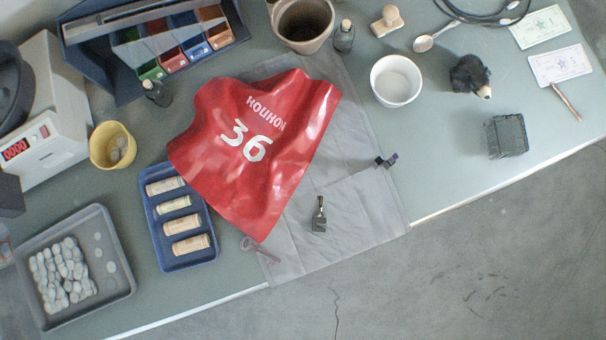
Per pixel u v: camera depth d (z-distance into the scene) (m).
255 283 0.805
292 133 0.821
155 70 0.796
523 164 0.833
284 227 0.816
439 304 1.543
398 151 0.834
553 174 1.599
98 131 0.783
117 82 0.842
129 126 0.839
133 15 0.725
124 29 0.792
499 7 0.872
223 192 0.805
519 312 1.538
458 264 1.559
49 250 0.788
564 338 1.523
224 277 0.806
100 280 0.798
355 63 0.854
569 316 1.534
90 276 0.799
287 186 0.813
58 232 0.806
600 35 1.674
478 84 0.743
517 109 0.845
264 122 0.810
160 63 0.789
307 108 0.813
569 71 0.852
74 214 0.777
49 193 0.822
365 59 0.855
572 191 1.591
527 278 1.553
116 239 0.789
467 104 0.846
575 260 1.560
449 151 0.835
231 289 0.803
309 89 0.839
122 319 0.794
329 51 0.856
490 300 1.544
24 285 0.762
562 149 0.837
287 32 0.833
